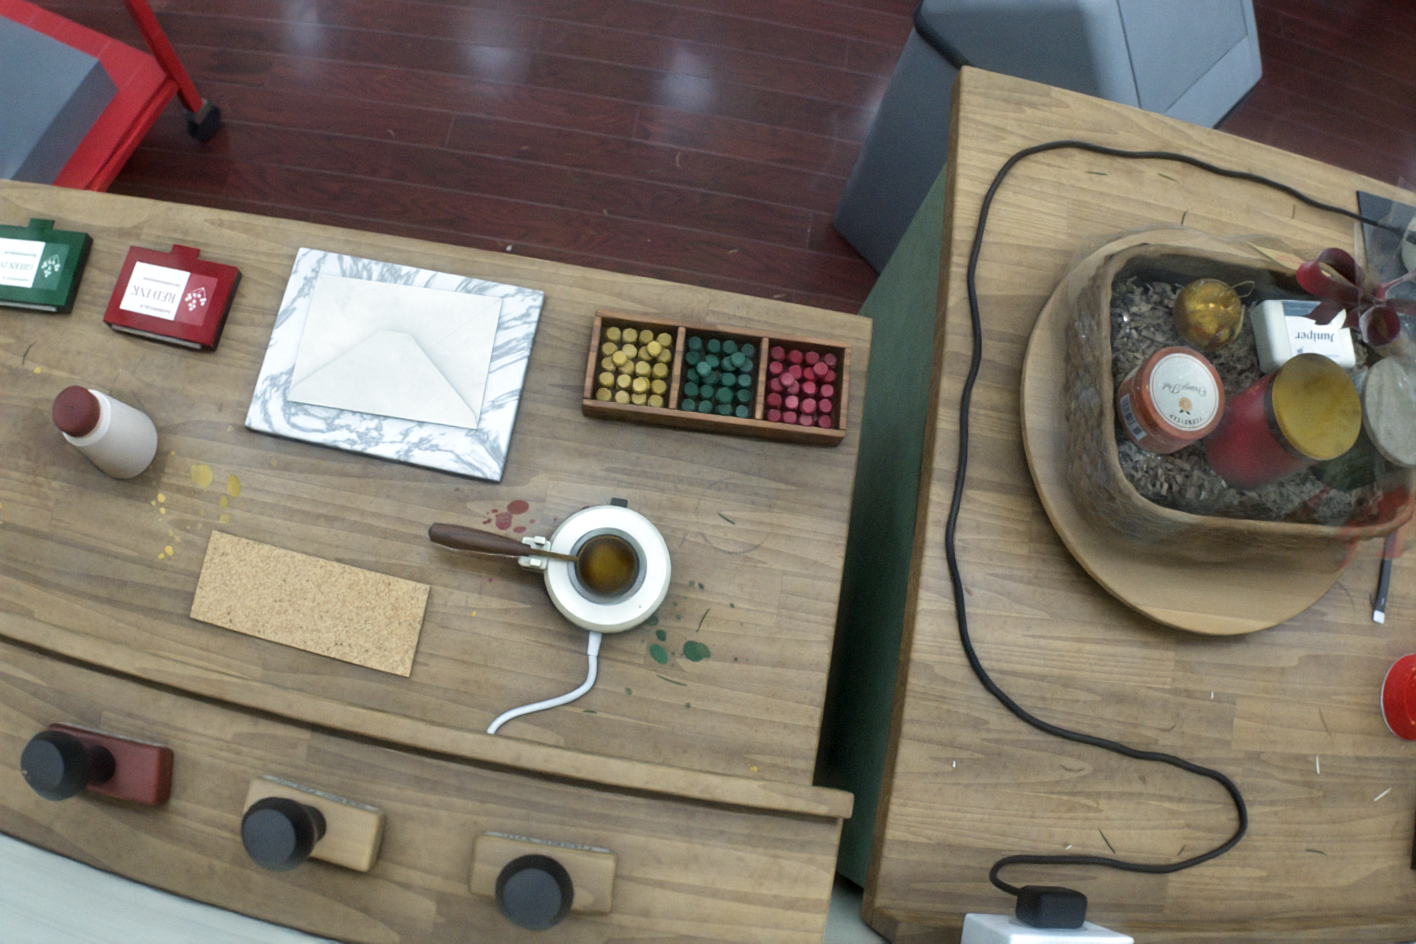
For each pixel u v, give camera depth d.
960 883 0.736
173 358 0.866
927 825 0.749
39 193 0.904
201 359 0.868
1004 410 0.852
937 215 1.057
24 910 0.334
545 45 1.971
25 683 0.452
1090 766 0.769
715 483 0.868
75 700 0.453
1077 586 0.812
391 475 0.851
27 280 0.859
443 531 0.783
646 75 1.964
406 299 0.882
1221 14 1.191
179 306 0.863
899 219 1.682
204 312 0.863
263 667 0.796
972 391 0.855
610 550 0.809
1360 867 0.750
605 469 0.865
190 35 1.935
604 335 0.893
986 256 0.893
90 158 1.601
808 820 0.465
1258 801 0.765
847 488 0.875
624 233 1.862
